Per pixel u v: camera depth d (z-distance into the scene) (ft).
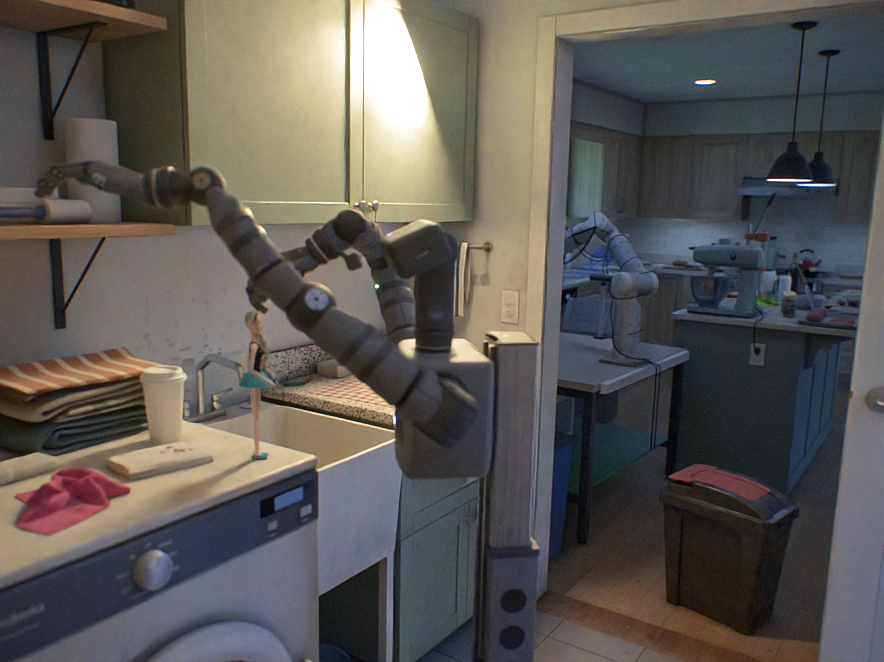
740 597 8.937
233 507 4.523
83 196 5.738
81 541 3.780
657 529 11.857
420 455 4.342
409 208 8.166
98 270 6.449
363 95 7.365
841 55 15.868
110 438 5.322
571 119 19.811
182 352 7.250
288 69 6.568
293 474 4.937
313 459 5.079
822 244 22.639
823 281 20.859
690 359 13.863
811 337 13.102
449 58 8.491
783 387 13.038
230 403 7.811
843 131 21.030
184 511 4.246
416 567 7.617
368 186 7.572
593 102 20.795
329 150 7.097
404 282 5.407
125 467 4.660
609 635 8.912
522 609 4.771
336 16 6.969
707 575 9.261
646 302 23.648
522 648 4.824
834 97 21.000
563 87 8.610
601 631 8.984
